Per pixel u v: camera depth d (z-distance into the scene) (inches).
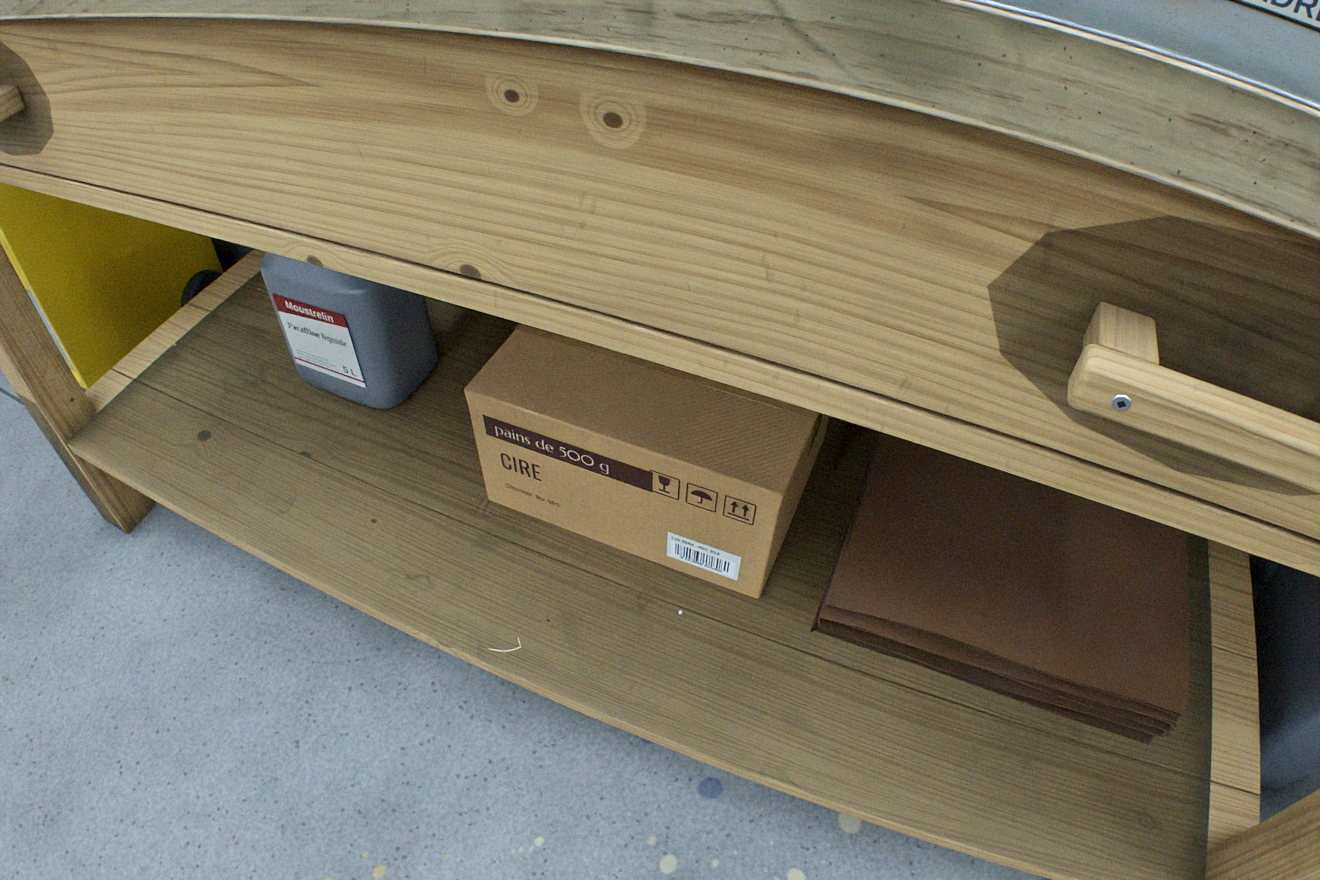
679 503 30.98
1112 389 9.84
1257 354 10.21
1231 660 30.80
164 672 38.53
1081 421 12.47
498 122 13.17
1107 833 25.91
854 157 11.11
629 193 13.17
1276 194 7.57
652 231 13.54
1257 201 7.74
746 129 11.51
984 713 29.68
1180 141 7.76
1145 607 29.82
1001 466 13.87
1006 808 26.89
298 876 31.90
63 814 32.34
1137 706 27.55
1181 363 10.93
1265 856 21.19
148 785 34.07
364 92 13.79
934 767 28.17
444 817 34.48
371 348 37.36
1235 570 34.23
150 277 52.23
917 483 34.41
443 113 13.47
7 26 16.43
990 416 13.24
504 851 33.52
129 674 38.23
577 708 30.40
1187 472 12.15
